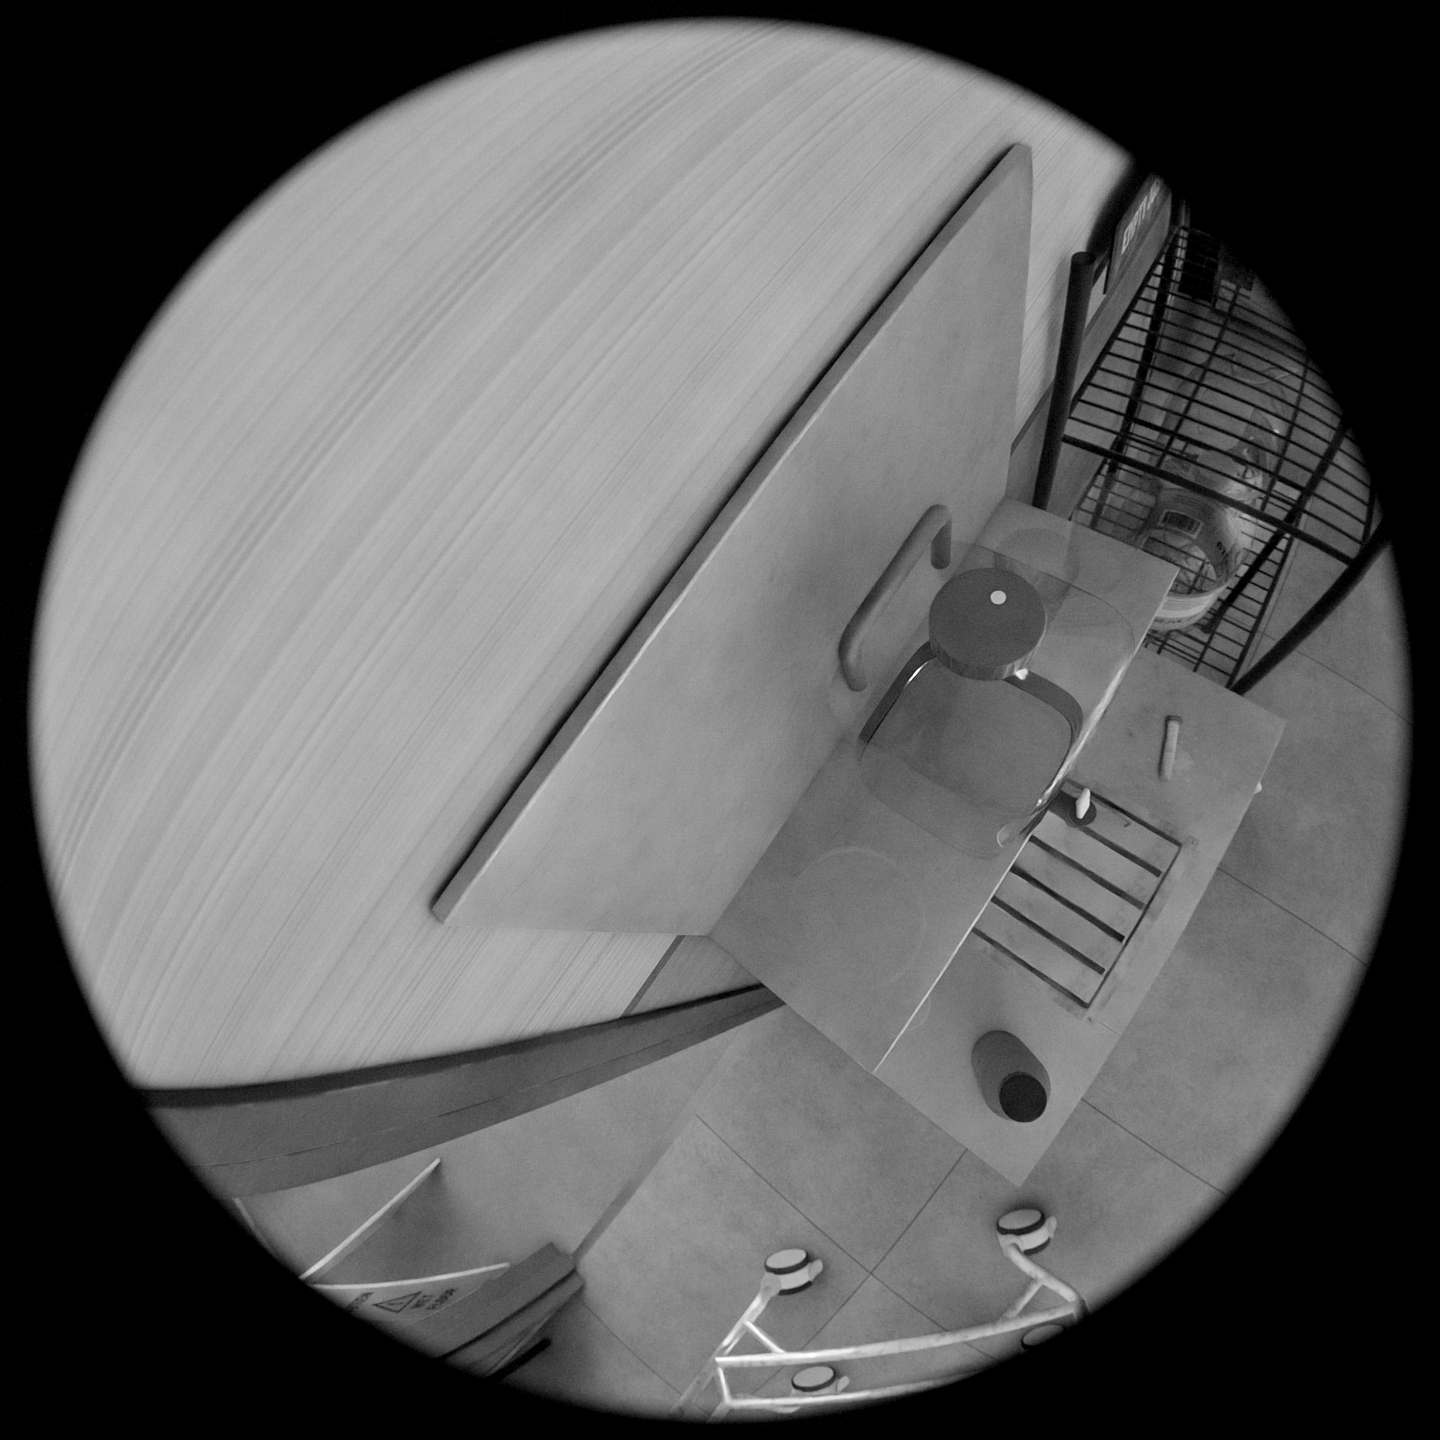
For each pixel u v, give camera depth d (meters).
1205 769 0.707
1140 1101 1.155
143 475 0.118
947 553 0.378
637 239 0.187
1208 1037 1.150
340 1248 1.156
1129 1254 1.043
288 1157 0.255
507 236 0.156
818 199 0.236
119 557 0.122
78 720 0.128
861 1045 0.509
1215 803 0.691
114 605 0.126
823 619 0.420
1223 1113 1.085
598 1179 1.456
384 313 0.143
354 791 0.211
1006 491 0.693
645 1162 1.437
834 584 0.405
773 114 0.195
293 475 0.147
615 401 0.216
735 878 0.560
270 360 0.128
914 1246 1.197
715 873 0.510
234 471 0.135
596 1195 1.443
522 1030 0.411
